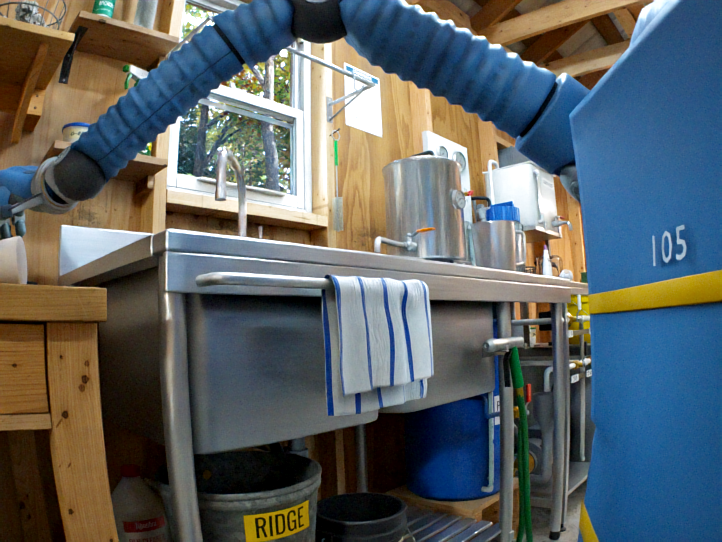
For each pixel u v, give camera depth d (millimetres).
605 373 457
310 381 822
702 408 274
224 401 701
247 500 706
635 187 387
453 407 1473
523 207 2291
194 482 627
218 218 1493
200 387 682
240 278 622
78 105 1172
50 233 1110
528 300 1337
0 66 855
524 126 604
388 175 1734
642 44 338
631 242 402
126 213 1274
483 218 2226
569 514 1727
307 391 816
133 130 614
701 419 272
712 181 276
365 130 2023
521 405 1230
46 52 820
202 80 616
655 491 298
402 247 1595
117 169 653
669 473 289
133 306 800
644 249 377
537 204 2287
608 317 453
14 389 454
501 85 583
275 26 597
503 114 607
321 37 622
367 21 582
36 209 681
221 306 713
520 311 2614
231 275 613
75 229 1062
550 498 1624
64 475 481
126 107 602
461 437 1461
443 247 1637
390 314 813
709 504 244
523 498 1216
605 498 390
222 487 955
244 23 588
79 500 488
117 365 855
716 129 263
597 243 473
